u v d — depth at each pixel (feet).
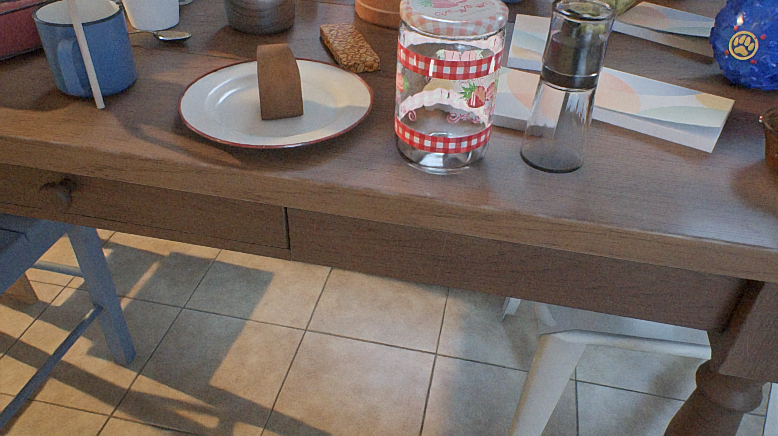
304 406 4.126
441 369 4.403
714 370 2.113
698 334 2.854
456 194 1.728
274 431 3.974
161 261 5.196
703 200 1.741
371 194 1.742
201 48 2.452
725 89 2.302
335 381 4.292
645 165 1.876
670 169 1.862
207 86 2.106
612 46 2.595
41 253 3.376
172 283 4.997
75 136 1.905
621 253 1.685
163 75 2.253
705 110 2.041
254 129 1.947
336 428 4.004
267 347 4.509
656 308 1.999
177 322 4.673
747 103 2.218
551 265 1.984
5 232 3.156
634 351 4.589
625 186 1.784
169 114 2.031
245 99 2.102
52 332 4.564
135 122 1.983
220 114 2.015
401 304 4.888
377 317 4.772
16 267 3.216
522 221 1.690
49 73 2.234
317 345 4.537
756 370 1.961
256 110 2.044
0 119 1.970
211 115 1.977
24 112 2.009
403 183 1.762
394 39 2.587
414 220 1.765
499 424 4.067
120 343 4.205
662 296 1.966
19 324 4.615
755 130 2.065
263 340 4.560
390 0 2.596
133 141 1.893
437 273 2.106
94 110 2.035
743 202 1.739
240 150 1.873
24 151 1.921
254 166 1.807
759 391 2.099
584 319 2.899
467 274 2.080
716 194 1.766
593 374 4.411
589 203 1.713
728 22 2.177
